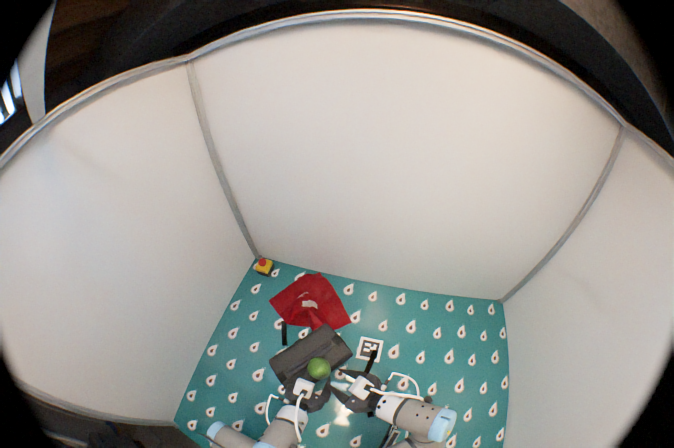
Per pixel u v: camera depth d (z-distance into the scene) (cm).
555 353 31.2
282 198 68.9
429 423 18.7
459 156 42.3
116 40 22.8
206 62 38.4
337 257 84.3
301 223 75.4
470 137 38.1
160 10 20.4
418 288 85.5
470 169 43.4
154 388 35.5
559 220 40.3
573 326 28.1
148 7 18.0
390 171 51.2
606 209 22.5
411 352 66.7
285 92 42.8
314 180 60.0
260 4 41.2
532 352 42.8
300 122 47.9
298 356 53.8
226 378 57.9
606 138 17.0
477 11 58.7
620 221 16.5
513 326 61.1
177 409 42.2
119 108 24.0
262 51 35.6
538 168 34.9
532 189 39.2
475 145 38.9
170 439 61.6
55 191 12.5
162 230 46.6
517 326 58.4
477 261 64.1
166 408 37.1
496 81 27.1
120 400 20.1
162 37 36.4
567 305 34.1
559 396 19.4
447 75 30.7
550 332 37.9
